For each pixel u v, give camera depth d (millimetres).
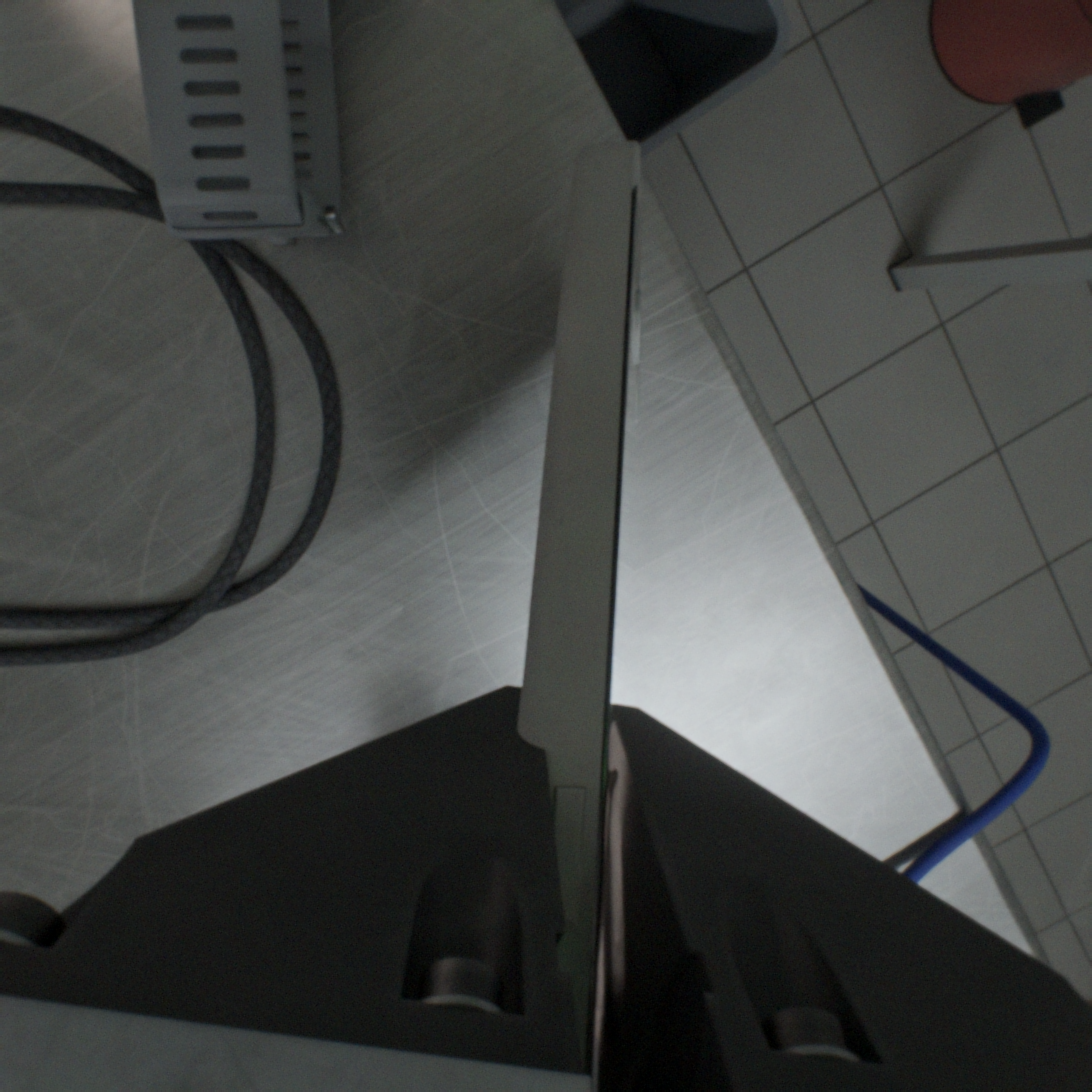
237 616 237
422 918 64
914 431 1253
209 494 228
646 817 83
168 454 224
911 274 1139
